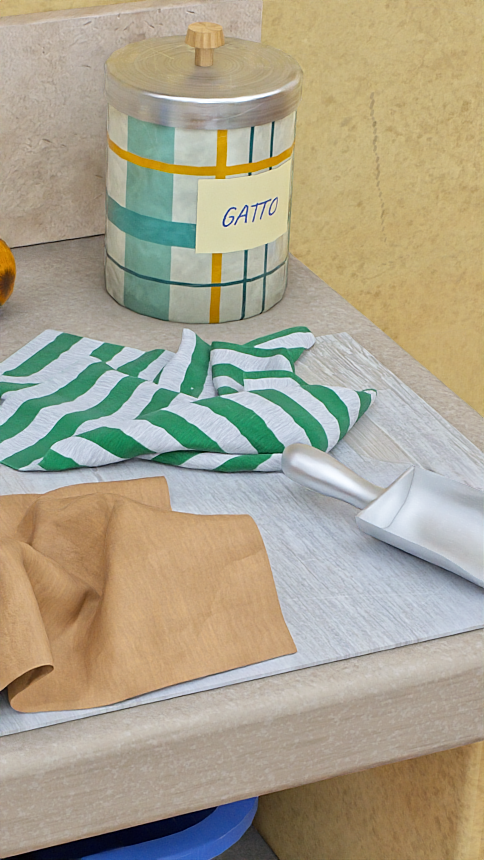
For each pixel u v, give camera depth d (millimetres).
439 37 1725
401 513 1339
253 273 1548
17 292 1586
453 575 1301
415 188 1785
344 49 1697
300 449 1346
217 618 1220
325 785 1529
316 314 1575
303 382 1447
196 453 1383
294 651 1230
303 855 1584
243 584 1229
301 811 1572
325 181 1748
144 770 1185
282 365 1448
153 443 1375
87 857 1399
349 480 1332
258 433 1381
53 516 1271
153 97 1476
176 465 1391
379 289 1819
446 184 1795
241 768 1211
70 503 1278
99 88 1607
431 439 1430
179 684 1204
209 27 1506
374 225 1787
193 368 1470
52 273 1613
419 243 1813
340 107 1721
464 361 1890
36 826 1174
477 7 1725
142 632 1197
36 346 1517
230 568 1227
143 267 1543
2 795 1155
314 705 1211
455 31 1728
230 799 1221
